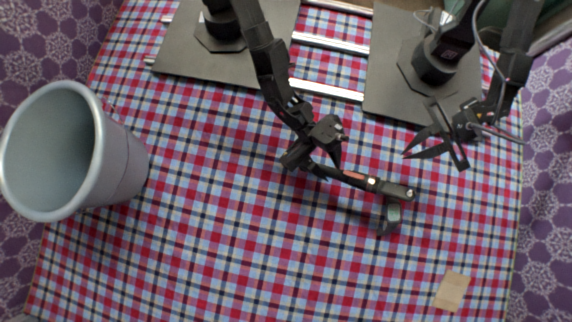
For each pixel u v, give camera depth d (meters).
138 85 0.732
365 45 0.754
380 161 0.689
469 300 0.615
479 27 1.395
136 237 0.652
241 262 0.643
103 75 0.741
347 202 0.670
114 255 0.642
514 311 0.577
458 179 0.679
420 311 0.614
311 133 0.457
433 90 0.690
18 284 0.580
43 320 0.600
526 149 0.675
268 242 0.652
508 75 0.359
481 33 1.216
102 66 0.747
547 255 0.530
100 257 0.640
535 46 0.644
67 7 0.579
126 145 0.556
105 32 0.758
